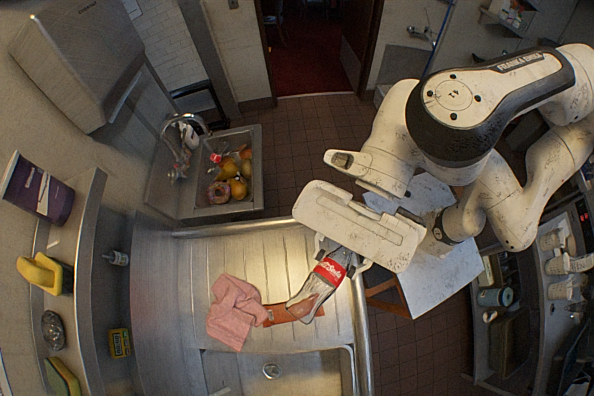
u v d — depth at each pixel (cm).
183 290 61.7
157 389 33.6
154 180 61.0
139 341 36.1
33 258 15.0
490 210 30.7
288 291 60.8
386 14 109.4
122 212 46.1
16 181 9.3
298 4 349.2
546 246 49.6
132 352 32.8
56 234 20.0
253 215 164.6
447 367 105.8
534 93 7.8
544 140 18.8
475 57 119.5
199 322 57.6
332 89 216.8
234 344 54.6
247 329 56.4
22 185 10.6
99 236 36.1
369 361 47.2
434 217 54.6
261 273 63.3
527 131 140.2
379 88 181.5
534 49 6.7
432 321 123.9
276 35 288.9
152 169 60.8
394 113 23.7
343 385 67.9
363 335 50.5
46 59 9.8
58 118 21.4
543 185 19.6
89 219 22.3
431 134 14.4
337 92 214.0
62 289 15.4
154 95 60.8
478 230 38.9
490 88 10.3
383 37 131.9
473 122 11.3
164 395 34.7
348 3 148.3
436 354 112.5
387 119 24.4
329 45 263.6
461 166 15.1
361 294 55.1
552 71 5.8
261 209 74.0
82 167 31.2
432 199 66.3
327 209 30.1
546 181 19.0
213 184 83.4
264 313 56.9
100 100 25.8
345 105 205.4
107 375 23.4
